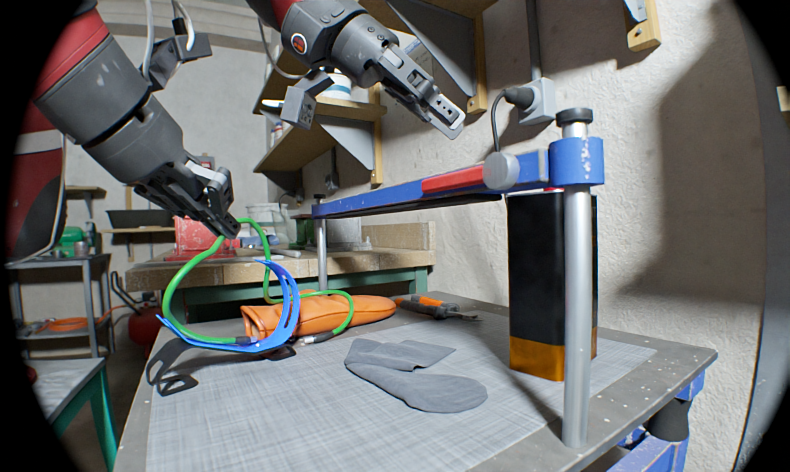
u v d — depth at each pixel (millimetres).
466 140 863
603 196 576
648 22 463
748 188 396
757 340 388
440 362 409
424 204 363
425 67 990
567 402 238
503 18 737
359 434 264
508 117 745
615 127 550
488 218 810
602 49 555
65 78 199
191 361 423
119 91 235
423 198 361
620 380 336
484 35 790
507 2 723
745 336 402
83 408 1591
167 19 2541
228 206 355
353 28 377
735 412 405
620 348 422
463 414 290
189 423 273
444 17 753
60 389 524
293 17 362
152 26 254
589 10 567
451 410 293
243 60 3074
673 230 483
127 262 2630
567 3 601
